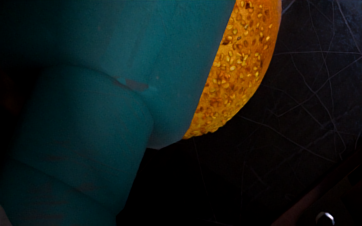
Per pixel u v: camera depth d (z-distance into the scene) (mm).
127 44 81
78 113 78
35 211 75
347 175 322
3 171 78
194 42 87
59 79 79
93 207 78
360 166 321
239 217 330
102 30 80
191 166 327
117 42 81
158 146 92
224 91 291
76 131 78
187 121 90
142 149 83
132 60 81
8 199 76
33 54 80
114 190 80
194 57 87
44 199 76
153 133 87
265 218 330
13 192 76
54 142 77
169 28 84
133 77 81
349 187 323
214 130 305
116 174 80
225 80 289
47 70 80
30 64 82
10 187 76
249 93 301
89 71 79
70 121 78
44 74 80
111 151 79
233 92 293
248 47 289
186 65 86
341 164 323
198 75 88
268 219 330
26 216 75
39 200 75
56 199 76
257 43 293
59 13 80
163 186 329
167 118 85
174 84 85
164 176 328
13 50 82
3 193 76
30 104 80
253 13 288
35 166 77
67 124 78
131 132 81
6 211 75
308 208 325
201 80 90
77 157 77
